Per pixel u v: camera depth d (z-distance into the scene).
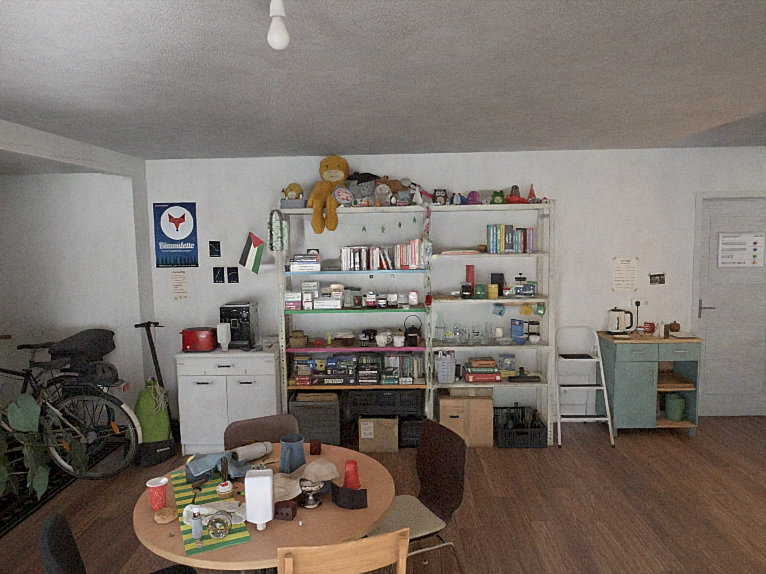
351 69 2.405
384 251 4.625
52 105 2.960
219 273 5.244
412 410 4.726
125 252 4.956
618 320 4.957
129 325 5.021
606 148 4.970
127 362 5.055
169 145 4.352
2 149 3.284
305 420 4.742
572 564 3.053
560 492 3.886
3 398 5.120
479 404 4.687
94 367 3.972
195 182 5.167
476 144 4.594
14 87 2.592
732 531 3.352
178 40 2.006
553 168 5.067
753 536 3.294
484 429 4.706
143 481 4.183
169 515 2.128
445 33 1.986
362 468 2.580
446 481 2.737
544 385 4.670
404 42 2.073
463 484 2.576
